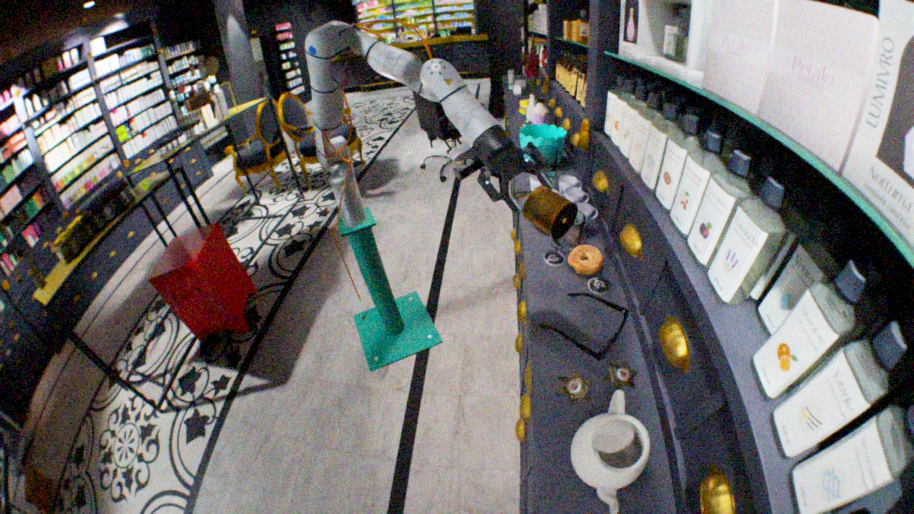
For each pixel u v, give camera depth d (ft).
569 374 1.834
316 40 1.842
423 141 12.077
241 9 11.655
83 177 5.785
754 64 0.790
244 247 7.586
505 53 11.997
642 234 2.003
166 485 2.713
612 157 2.443
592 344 1.980
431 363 4.761
